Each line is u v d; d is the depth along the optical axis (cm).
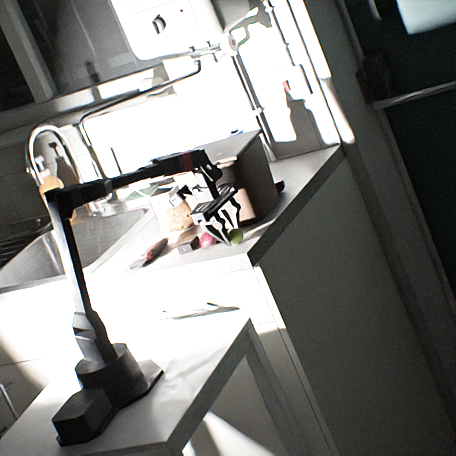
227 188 275.9
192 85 327.4
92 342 252.0
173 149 339.4
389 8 315.9
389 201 324.4
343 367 295.1
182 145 337.5
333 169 309.9
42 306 301.3
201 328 272.3
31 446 250.3
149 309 290.8
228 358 256.0
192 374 251.2
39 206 370.0
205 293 281.2
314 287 290.3
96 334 250.4
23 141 359.5
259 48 313.7
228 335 262.5
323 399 284.1
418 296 328.7
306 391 281.4
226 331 265.0
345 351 297.5
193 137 334.7
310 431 286.2
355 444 293.0
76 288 252.1
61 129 351.3
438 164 329.7
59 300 297.9
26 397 322.9
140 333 295.5
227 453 300.8
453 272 342.7
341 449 286.9
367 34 321.7
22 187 369.5
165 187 313.4
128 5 300.9
